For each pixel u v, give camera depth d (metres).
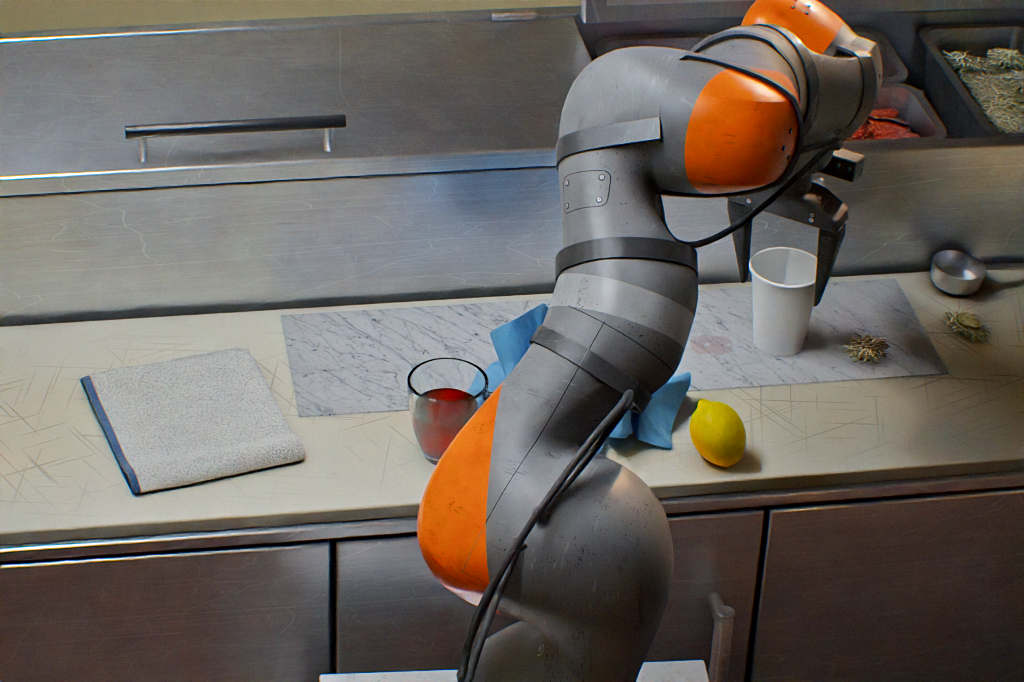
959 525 2.913
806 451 2.880
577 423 2.386
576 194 2.418
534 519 2.283
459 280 3.125
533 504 2.318
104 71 3.167
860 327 3.100
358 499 2.772
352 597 2.818
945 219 3.198
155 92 3.124
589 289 2.374
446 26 3.306
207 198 3.001
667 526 2.372
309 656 2.854
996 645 3.029
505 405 2.371
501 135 3.062
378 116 3.091
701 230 3.145
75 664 2.804
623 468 2.372
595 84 2.438
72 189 2.957
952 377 3.018
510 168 3.053
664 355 2.380
